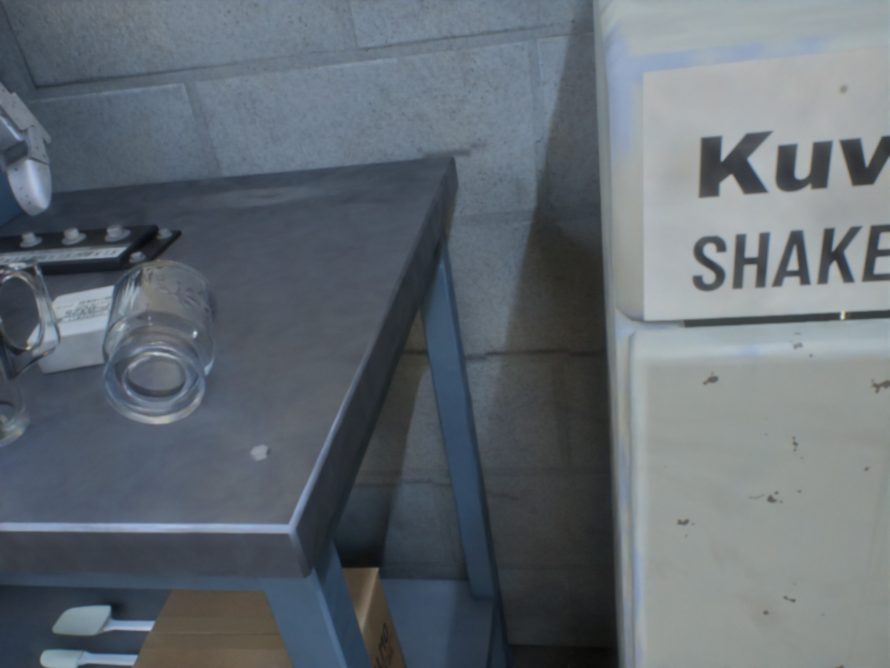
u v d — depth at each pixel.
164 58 0.885
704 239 0.258
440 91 0.859
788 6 0.270
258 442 0.459
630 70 0.236
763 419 0.268
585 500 1.154
